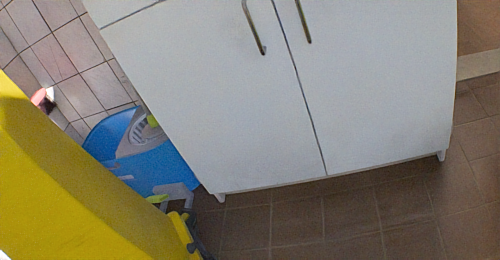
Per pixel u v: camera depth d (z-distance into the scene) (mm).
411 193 790
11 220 394
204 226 969
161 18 586
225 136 787
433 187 772
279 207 928
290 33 590
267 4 554
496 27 1144
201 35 607
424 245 668
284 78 660
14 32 1027
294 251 801
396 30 559
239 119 746
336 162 821
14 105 421
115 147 1273
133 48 635
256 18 575
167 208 1081
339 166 831
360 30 569
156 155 959
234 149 816
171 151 973
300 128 750
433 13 522
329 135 758
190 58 644
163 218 776
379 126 726
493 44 1075
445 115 684
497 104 864
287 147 796
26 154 378
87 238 465
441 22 531
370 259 703
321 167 839
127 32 610
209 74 668
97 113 1293
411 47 578
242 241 882
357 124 728
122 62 660
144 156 955
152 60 653
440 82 624
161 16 583
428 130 721
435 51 576
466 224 652
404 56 594
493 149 761
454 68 595
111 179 637
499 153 743
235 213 968
